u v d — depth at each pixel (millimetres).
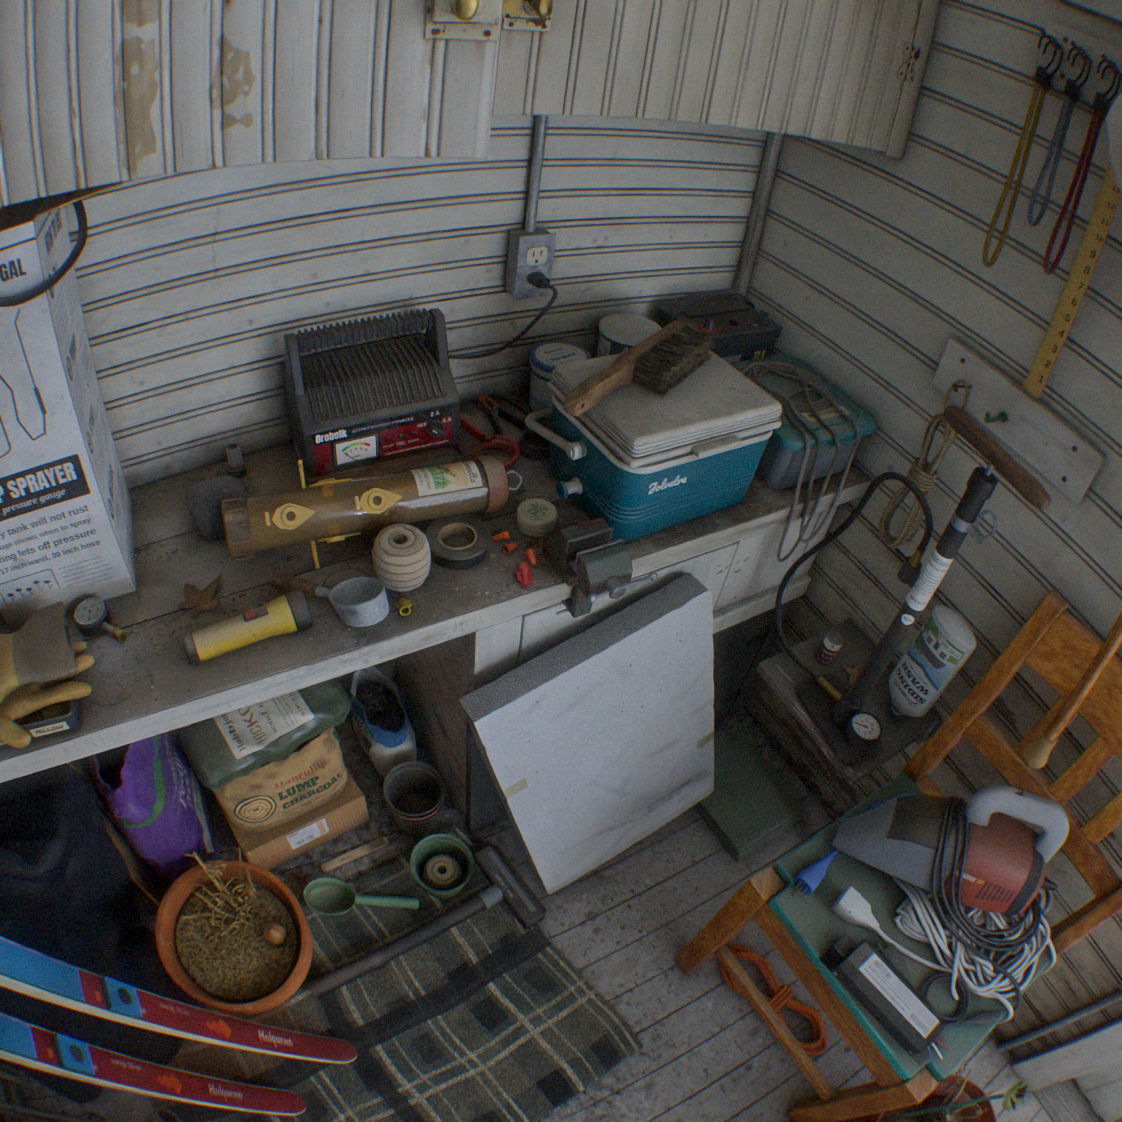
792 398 1137
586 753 1135
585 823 1251
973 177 819
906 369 1059
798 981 1239
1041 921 852
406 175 888
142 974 1057
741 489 1068
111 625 777
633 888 1373
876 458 1174
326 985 1113
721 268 1282
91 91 371
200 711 754
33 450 641
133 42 354
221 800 1139
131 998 633
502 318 1134
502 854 1364
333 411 935
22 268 513
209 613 830
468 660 1051
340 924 1234
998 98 723
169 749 1123
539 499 1008
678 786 1357
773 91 739
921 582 920
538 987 1198
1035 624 882
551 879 1303
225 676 770
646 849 1439
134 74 373
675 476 952
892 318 1050
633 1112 1033
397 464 1034
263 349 956
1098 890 804
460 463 962
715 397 969
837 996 839
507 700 985
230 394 974
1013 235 801
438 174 908
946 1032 763
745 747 1599
